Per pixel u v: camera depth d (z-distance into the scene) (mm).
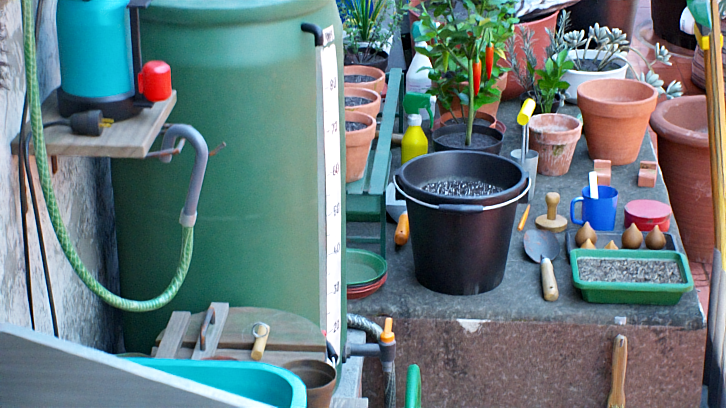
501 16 3547
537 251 3248
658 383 3035
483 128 3573
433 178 3174
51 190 2115
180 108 2406
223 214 2467
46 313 2364
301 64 2427
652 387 3040
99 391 1593
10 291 2171
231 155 2430
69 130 2193
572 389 3059
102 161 2701
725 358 3083
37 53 2275
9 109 2142
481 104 3586
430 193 2960
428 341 3037
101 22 2165
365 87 3412
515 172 3100
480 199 2943
